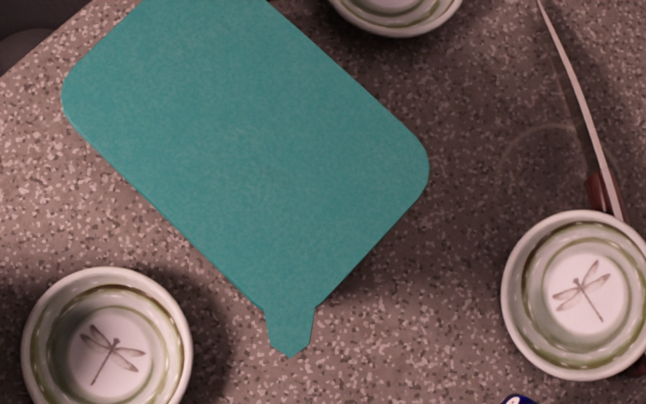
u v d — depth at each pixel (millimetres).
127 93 444
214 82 444
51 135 535
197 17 450
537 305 505
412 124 530
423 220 520
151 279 496
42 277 521
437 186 524
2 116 538
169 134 440
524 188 522
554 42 520
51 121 537
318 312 513
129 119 442
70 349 505
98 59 447
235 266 428
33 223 526
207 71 445
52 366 501
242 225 431
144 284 496
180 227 432
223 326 513
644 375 501
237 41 447
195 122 440
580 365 485
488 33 539
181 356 492
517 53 536
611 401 499
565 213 480
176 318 493
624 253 473
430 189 523
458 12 542
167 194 435
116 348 504
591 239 484
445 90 533
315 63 444
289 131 438
